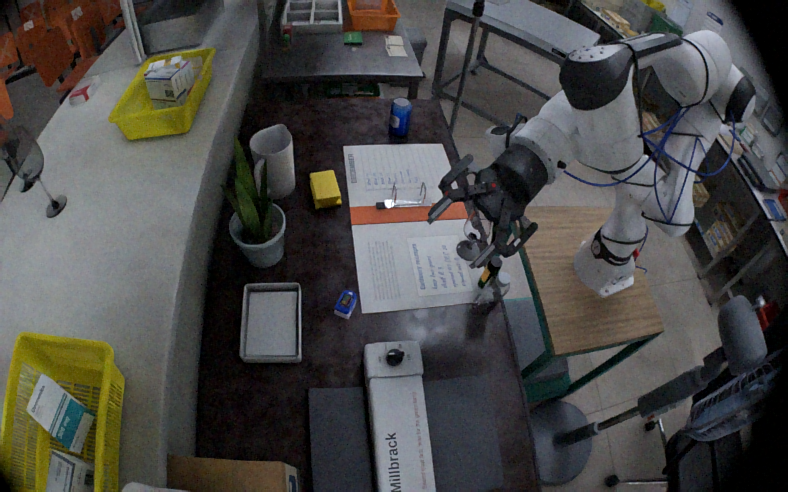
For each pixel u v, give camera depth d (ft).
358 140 4.033
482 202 1.622
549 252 3.359
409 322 2.860
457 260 3.196
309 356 2.663
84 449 1.367
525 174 1.557
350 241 3.266
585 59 1.253
